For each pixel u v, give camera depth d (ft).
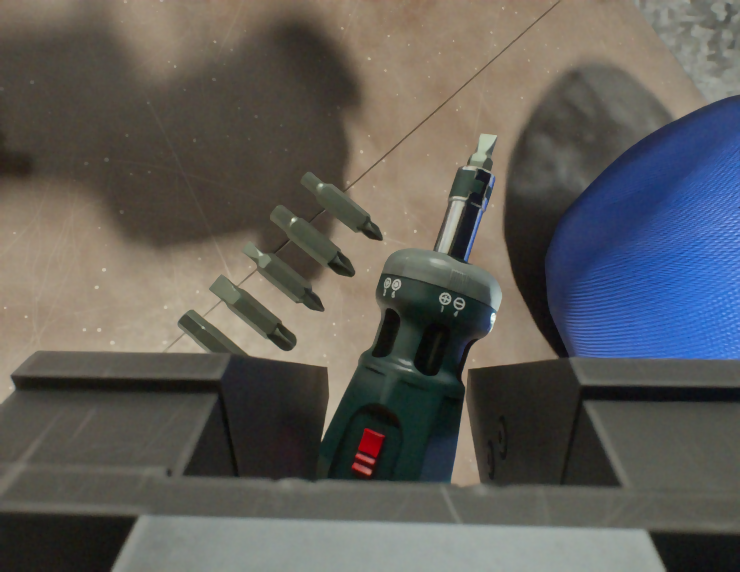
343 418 0.443
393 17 1.137
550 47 1.307
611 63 1.384
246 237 0.924
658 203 0.791
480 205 0.480
